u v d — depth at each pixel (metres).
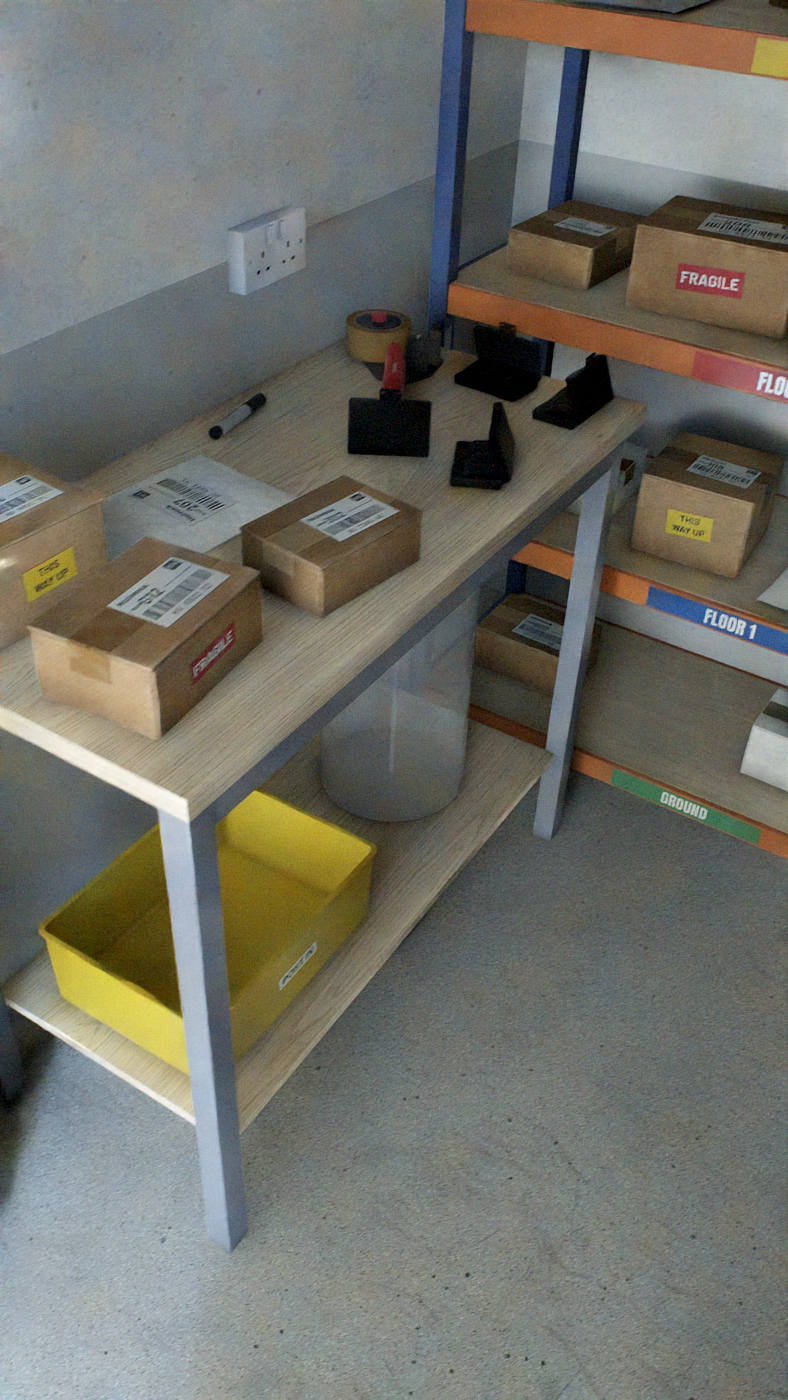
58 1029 1.739
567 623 2.080
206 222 1.635
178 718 1.212
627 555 2.159
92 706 1.209
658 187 2.191
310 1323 1.643
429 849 2.048
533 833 2.398
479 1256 1.724
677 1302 1.683
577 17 1.678
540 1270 1.711
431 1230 1.752
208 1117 1.514
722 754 2.392
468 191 2.195
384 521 1.407
